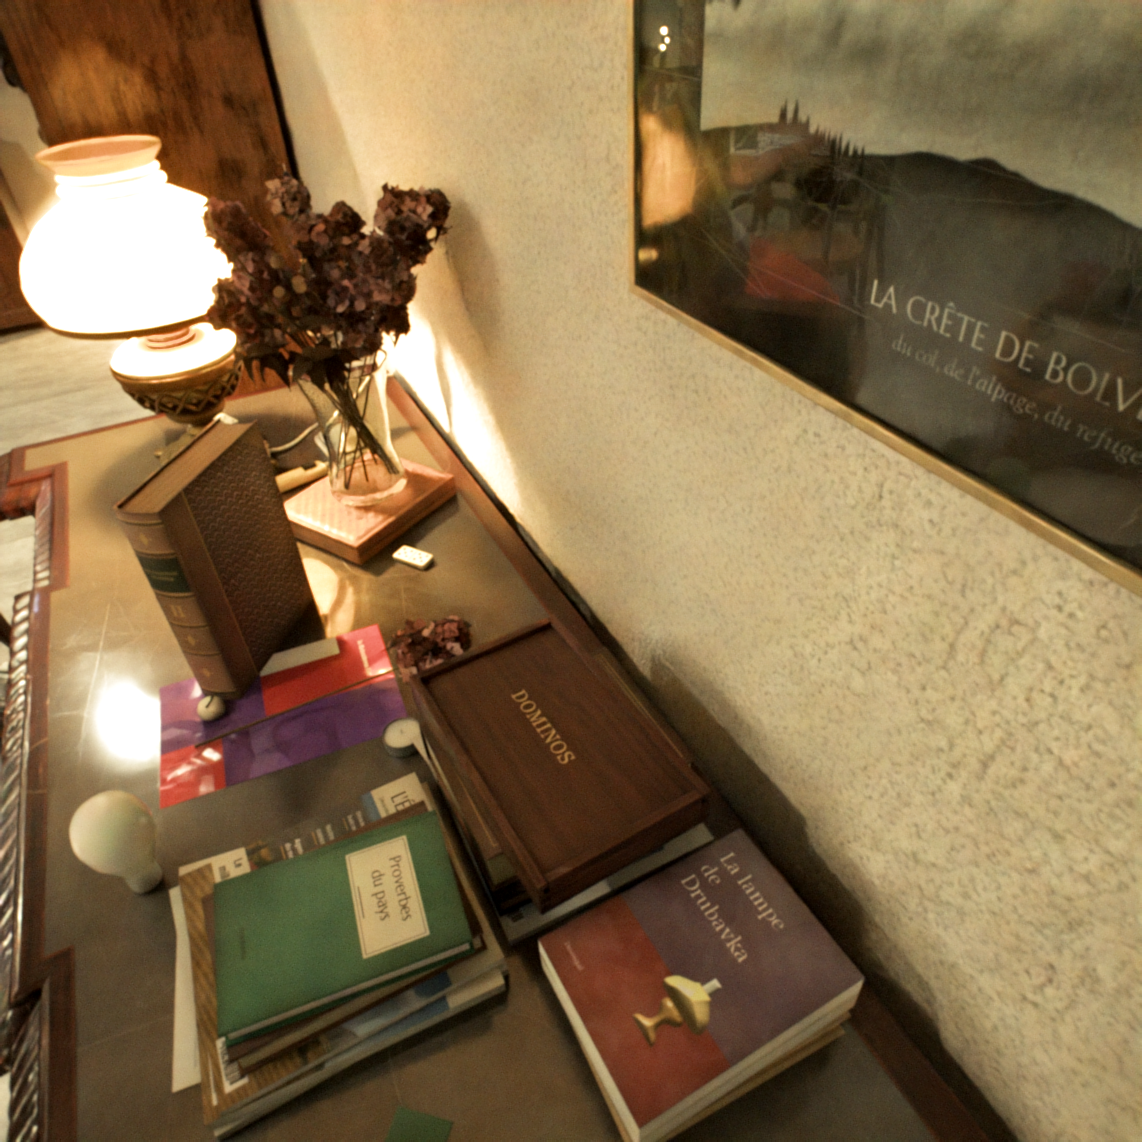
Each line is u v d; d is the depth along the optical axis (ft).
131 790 2.533
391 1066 1.880
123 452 4.235
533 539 3.628
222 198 5.809
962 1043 1.862
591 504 2.868
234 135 5.636
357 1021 1.871
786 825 2.304
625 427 2.426
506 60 2.365
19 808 2.534
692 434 2.086
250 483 2.742
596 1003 1.740
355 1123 1.794
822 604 1.811
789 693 2.060
